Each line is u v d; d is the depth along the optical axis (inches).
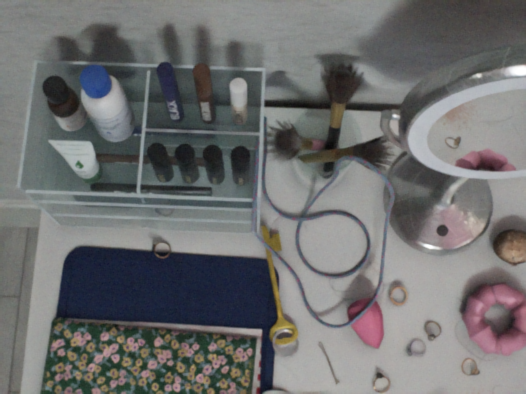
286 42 31.10
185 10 28.81
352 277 33.92
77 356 32.23
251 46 31.56
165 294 33.46
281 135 29.54
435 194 33.72
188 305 33.34
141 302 33.34
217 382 32.01
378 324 32.10
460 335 33.24
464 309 33.57
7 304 62.95
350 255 34.21
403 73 33.55
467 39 30.20
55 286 33.59
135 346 32.39
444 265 34.13
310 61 32.74
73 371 32.04
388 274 33.98
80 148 27.35
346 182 35.19
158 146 27.85
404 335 33.21
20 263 63.98
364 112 36.22
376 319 32.00
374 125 36.03
